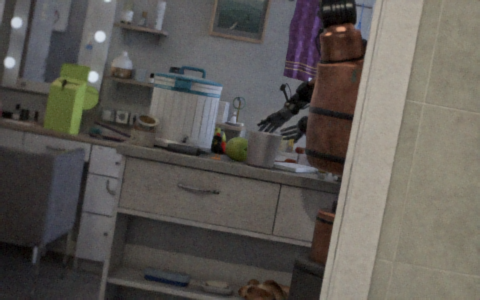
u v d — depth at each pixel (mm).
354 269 1851
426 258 1866
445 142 1851
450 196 1858
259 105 5892
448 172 1855
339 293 1855
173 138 3697
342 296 1855
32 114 5885
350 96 3078
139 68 5870
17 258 5534
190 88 3668
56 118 5546
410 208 1859
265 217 3611
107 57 5864
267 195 3605
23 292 4789
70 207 5041
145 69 5871
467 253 1866
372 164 1837
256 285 3745
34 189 4545
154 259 3893
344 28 3131
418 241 1864
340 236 1860
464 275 1870
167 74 3705
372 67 1837
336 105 3103
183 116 3693
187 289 3686
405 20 1818
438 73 1841
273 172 3582
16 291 4780
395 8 1817
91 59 5827
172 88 3687
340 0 3120
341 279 1853
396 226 1862
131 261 3893
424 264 1867
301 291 3199
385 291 1871
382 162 1837
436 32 1836
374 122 1832
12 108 5881
